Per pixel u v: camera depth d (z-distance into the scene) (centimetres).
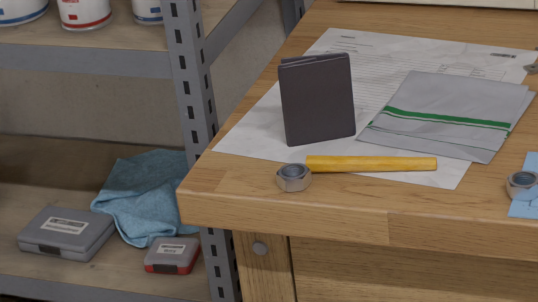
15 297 262.6
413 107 152.0
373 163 139.9
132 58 163.7
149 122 225.1
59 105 230.1
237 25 173.4
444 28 171.5
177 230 196.7
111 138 230.1
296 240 145.6
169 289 186.4
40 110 232.3
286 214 138.7
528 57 161.2
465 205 133.2
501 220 130.0
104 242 198.6
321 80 143.9
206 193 141.1
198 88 162.4
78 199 211.6
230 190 140.9
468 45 166.0
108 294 188.8
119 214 200.5
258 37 207.8
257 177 142.7
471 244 132.5
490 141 143.1
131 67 164.5
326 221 137.4
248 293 152.5
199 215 143.1
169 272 189.0
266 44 208.0
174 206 203.6
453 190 135.9
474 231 131.5
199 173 144.9
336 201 136.6
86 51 165.6
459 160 141.0
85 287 189.7
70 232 197.4
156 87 220.4
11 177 220.6
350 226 136.6
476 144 143.0
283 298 151.0
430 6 178.3
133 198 208.2
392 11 178.2
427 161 139.0
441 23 173.0
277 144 148.6
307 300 150.0
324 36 173.1
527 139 143.6
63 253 195.4
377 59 165.2
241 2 174.1
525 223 129.1
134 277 190.1
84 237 195.8
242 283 151.9
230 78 214.1
